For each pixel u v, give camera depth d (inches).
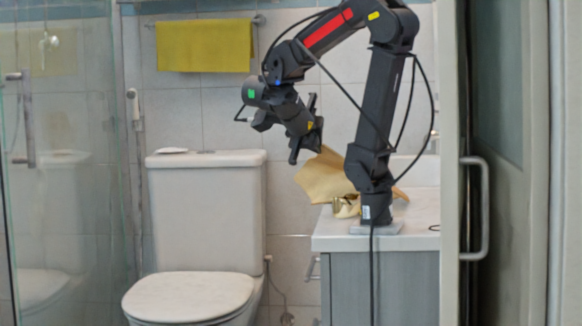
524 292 43.78
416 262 65.43
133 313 100.35
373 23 63.51
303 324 124.58
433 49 116.99
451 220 43.37
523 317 44.00
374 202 66.05
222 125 122.71
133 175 125.61
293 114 71.21
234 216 116.69
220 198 116.60
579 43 38.54
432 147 118.66
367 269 66.07
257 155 115.93
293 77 71.84
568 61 38.72
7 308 131.47
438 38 42.40
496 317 52.02
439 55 42.49
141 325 101.12
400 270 65.69
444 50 42.40
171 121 123.75
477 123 56.56
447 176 43.14
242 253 117.31
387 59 63.90
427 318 65.84
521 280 44.41
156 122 124.10
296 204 122.53
